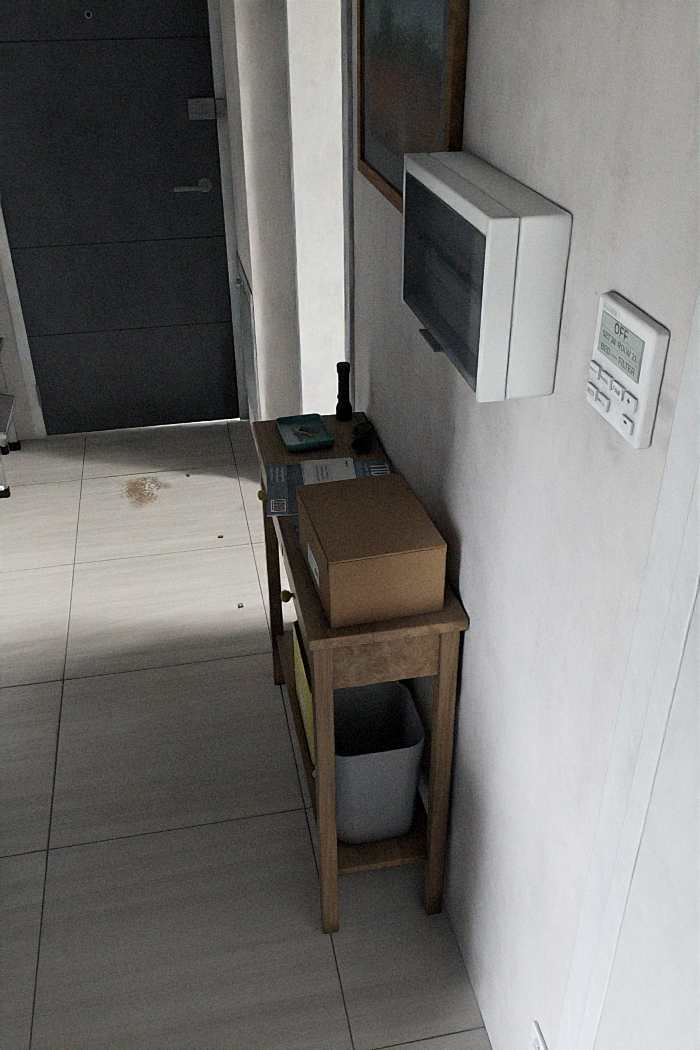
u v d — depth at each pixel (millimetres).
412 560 1549
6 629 2883
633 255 904
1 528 3384
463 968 1917
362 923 2007
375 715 2031
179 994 1875
